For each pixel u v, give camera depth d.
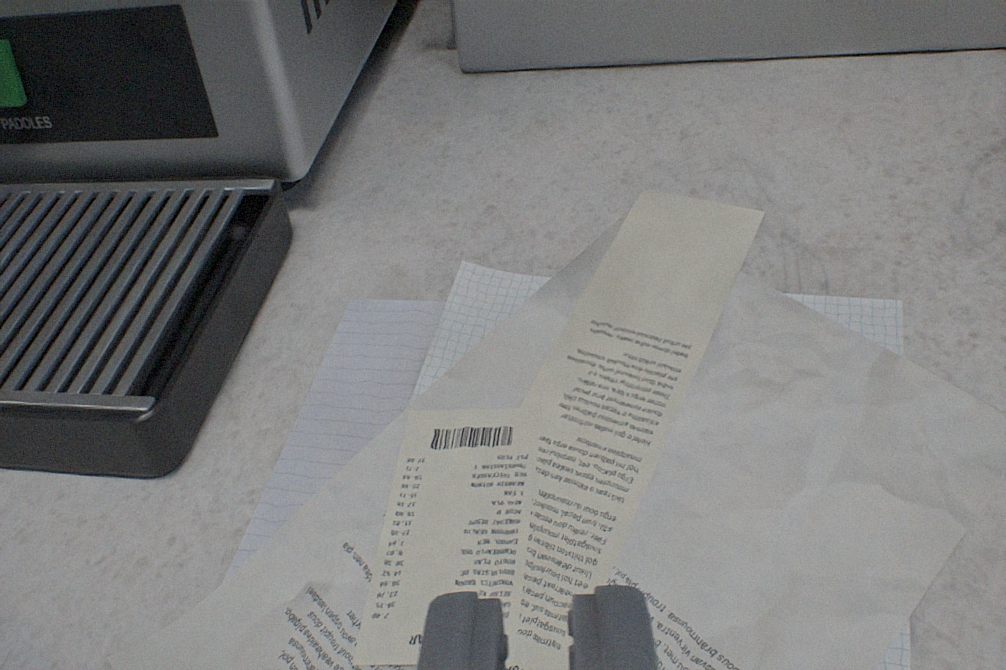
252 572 0.399
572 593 0.366
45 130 0.563
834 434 0.395
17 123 0.565
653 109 0.576
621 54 0.606
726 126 0.552
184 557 0.412
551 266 0.497
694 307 0.457
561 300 0.476
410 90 0.638
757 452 0.395
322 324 0.497
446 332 0.471
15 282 0.508
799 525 0.369
